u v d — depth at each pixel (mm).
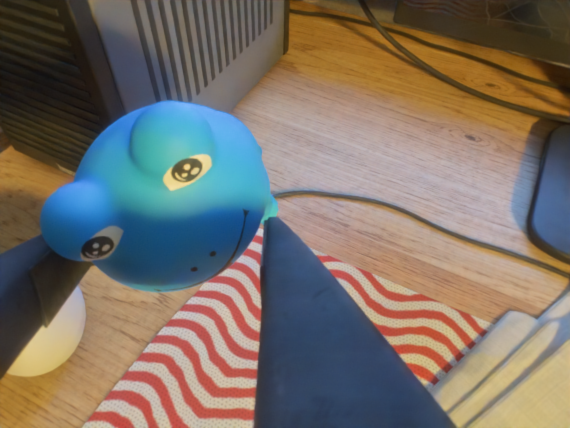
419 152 420
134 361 297
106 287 332
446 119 450
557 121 442
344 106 464
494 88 482
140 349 302
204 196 126
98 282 335
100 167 128
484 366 287
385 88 483
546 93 476
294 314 98
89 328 312
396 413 71
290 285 109
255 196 139
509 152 420
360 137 434
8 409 278
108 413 276
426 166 409
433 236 360
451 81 470
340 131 439
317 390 76
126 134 129
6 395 284
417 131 439
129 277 136
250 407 278
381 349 86
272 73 501
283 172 405
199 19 342
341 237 360
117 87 292
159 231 125
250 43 427
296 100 470
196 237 129
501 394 275
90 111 300
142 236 126
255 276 336
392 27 561
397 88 482
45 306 131
